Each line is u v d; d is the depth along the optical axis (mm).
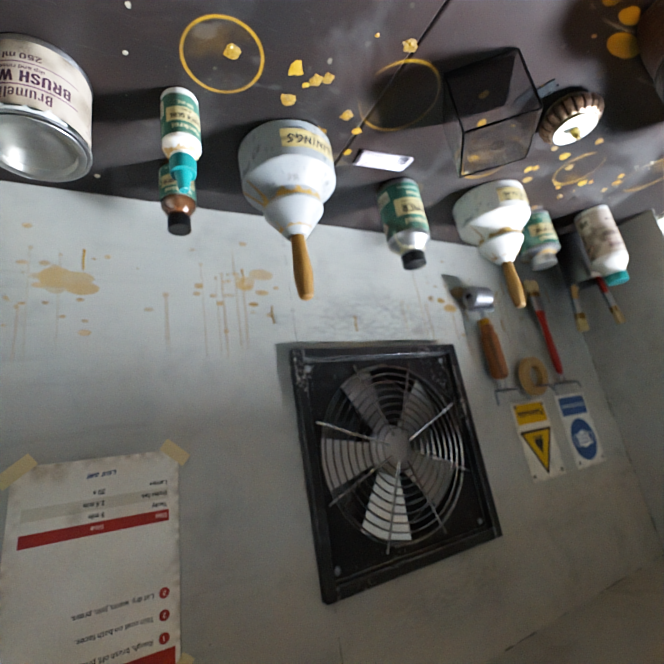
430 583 526
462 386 654
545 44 397
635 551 739
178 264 515
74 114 323
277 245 598
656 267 788
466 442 634
